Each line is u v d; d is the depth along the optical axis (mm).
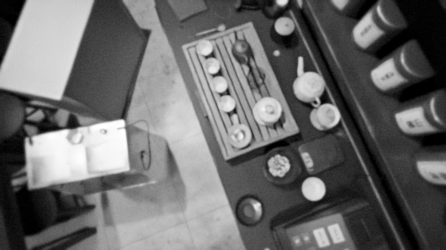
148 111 1978
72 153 1093
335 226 814
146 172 1305
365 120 586
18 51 1250
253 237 971
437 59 487
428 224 545
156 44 2080
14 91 1273
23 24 1276
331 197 984
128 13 1685
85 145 1100
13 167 1896
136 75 2010
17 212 1247
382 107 592
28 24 1276
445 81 581
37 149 1096
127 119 1966
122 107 1918
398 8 507
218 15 1139
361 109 591
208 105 989
